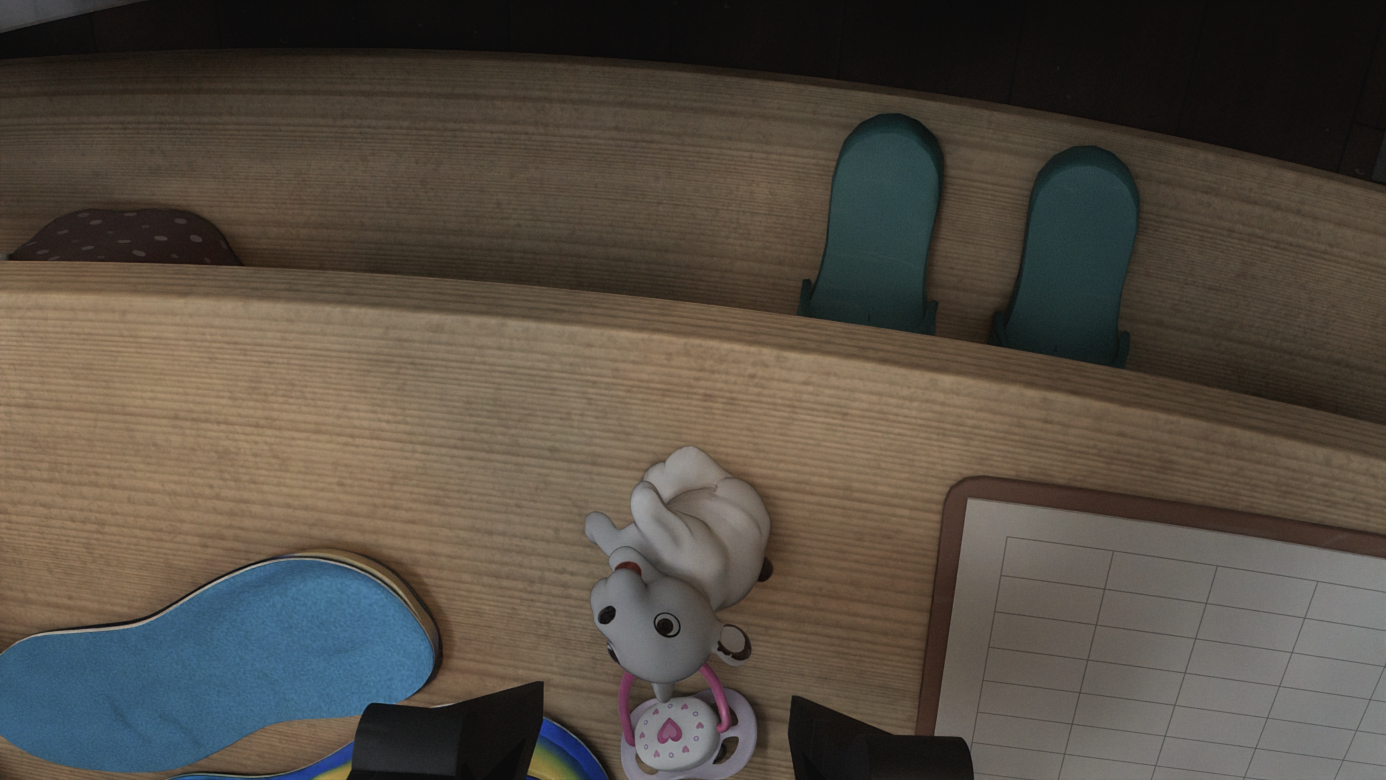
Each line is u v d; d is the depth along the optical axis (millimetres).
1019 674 475
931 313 761
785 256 780
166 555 493
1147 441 401
